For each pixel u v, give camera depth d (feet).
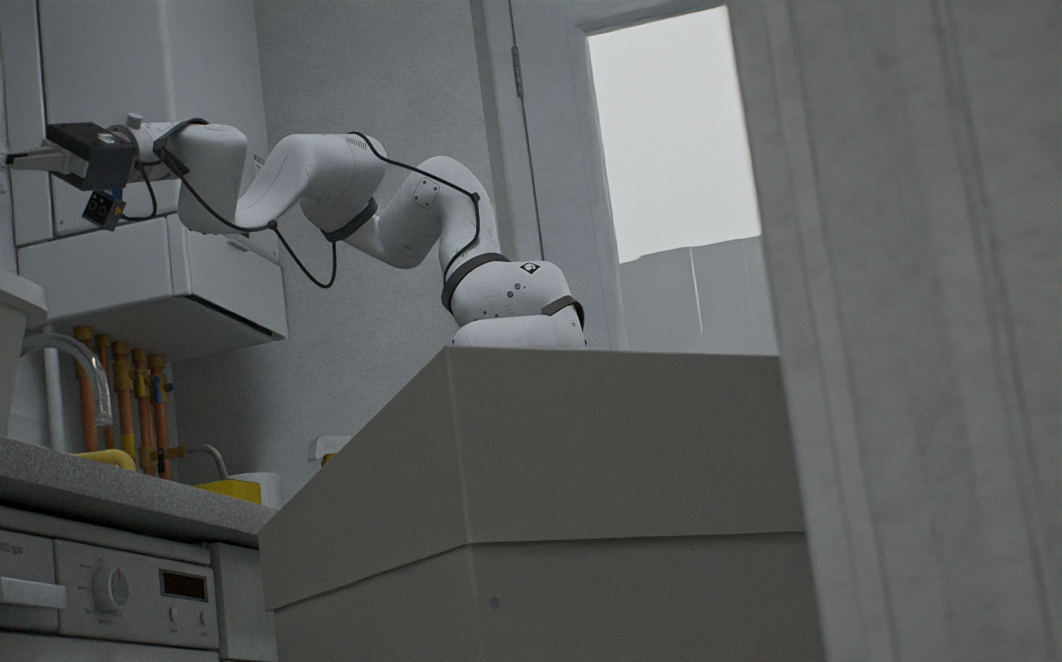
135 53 10.949
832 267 1.381
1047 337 1.304
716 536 4.856
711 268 12.069
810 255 1.409
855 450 1.374
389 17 12.585
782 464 4.999
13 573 6.631
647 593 4.698
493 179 12.221
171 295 10.621
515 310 8.972
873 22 1.386
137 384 11.495
